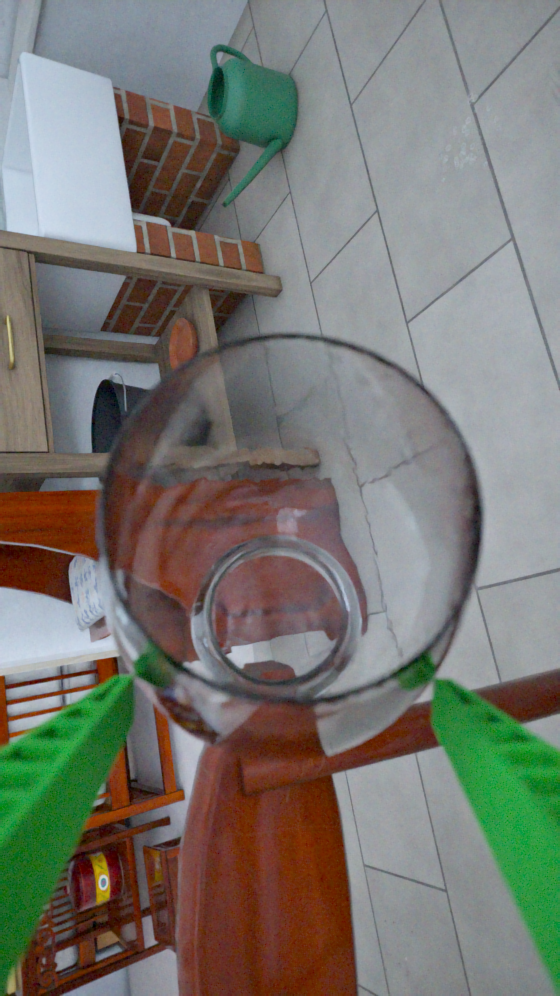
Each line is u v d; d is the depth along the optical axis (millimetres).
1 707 2431
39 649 1728
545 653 1138
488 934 1275
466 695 125
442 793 1370
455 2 1272
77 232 1639
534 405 1140
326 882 331
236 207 2094
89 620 1582
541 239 1118
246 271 1813
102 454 1433
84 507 1345
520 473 1170
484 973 1288
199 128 1994
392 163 1441
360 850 1627
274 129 1756
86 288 1823
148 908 3071
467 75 1250
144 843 3133
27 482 1436
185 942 298
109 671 2661
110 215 1705
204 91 2261
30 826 81
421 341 1379
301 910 322
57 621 1772
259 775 310
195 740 2539
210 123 2024
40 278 1744
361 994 1645
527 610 1167
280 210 1859
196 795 312
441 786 1371
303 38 1730
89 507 1350
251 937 307
